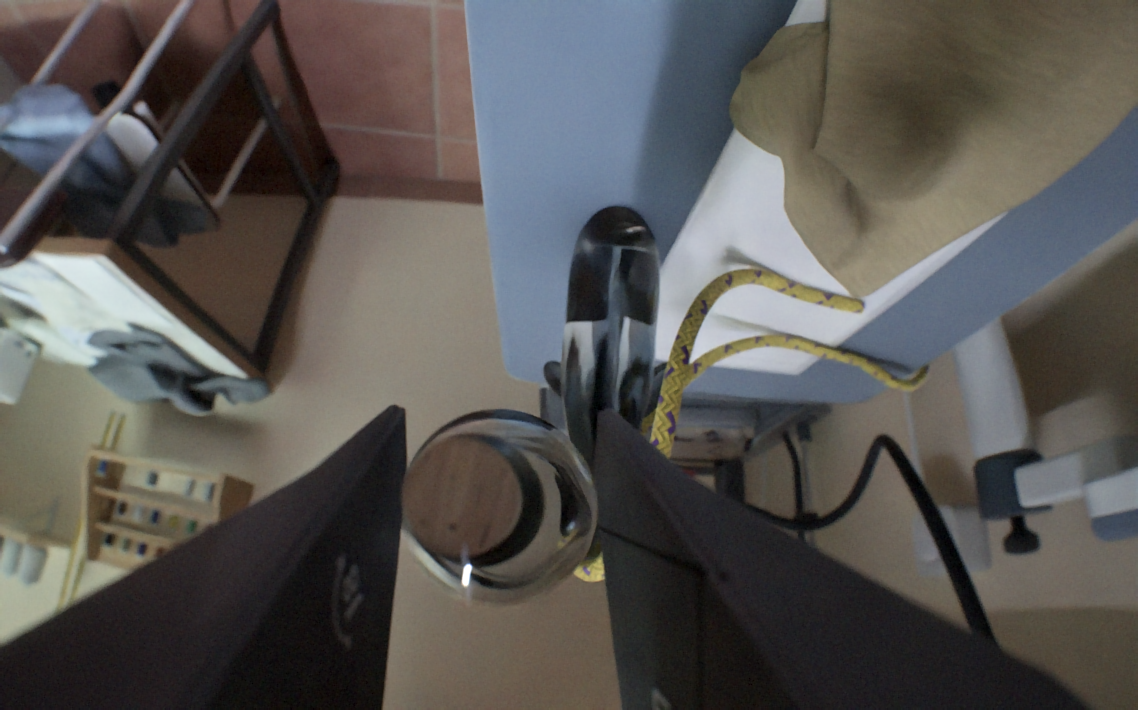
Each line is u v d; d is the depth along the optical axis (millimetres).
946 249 258
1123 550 302
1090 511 258
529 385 1266
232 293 1319
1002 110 133
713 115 201
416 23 1050
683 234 275
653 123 208
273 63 1133
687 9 159
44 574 910
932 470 583
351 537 56
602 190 249
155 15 966
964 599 282
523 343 418
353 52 1117
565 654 989
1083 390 372
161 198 937
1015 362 464
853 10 126
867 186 175
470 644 985
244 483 1048
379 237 1435
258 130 1167
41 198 576
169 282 797
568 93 197
